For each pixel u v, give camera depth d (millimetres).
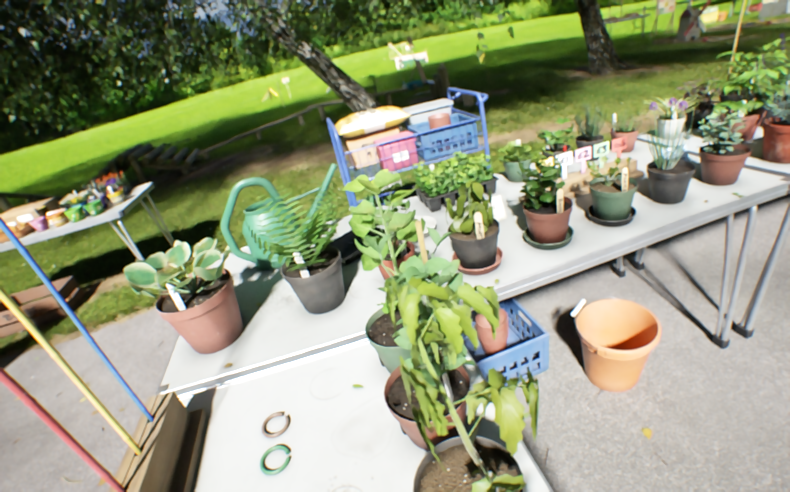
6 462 1626
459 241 950
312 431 664
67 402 1892
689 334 1489
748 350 1362
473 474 443
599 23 6835
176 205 4894
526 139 4237
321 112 8125
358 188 587
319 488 566
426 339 396
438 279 445
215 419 726
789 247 1806
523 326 1762
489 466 456
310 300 944
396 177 551
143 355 2135
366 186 564
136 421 1684
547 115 5001
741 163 1061
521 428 354
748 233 1157
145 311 2588
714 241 1976
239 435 682
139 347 2214
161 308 881
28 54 3372
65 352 2323
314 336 901
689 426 1172
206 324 864
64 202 2739
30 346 2477
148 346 2206
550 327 1717
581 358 1522
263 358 865
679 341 1471
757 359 1322
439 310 335
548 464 1177
